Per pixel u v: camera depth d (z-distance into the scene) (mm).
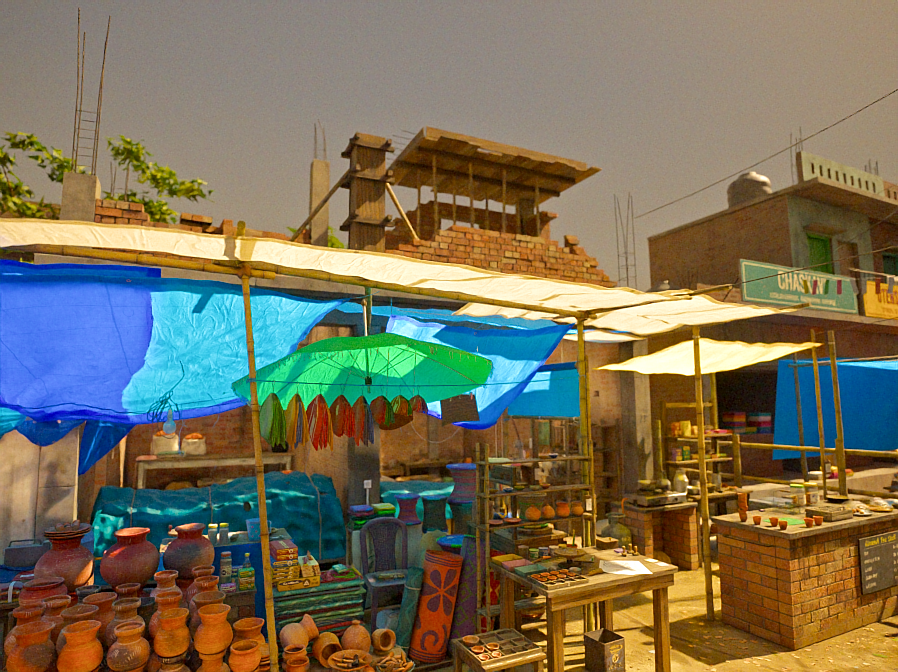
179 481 10247
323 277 3175
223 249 2380
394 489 6552
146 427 10111
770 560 4186
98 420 5066
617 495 8163
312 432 2990
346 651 3317
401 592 4840
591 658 3715
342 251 2369
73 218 5227
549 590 3117
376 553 4691
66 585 3324
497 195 10821
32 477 4875
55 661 2795
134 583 3272
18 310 2677
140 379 4296
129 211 5463
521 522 3950
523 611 4286
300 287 5796
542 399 5086
